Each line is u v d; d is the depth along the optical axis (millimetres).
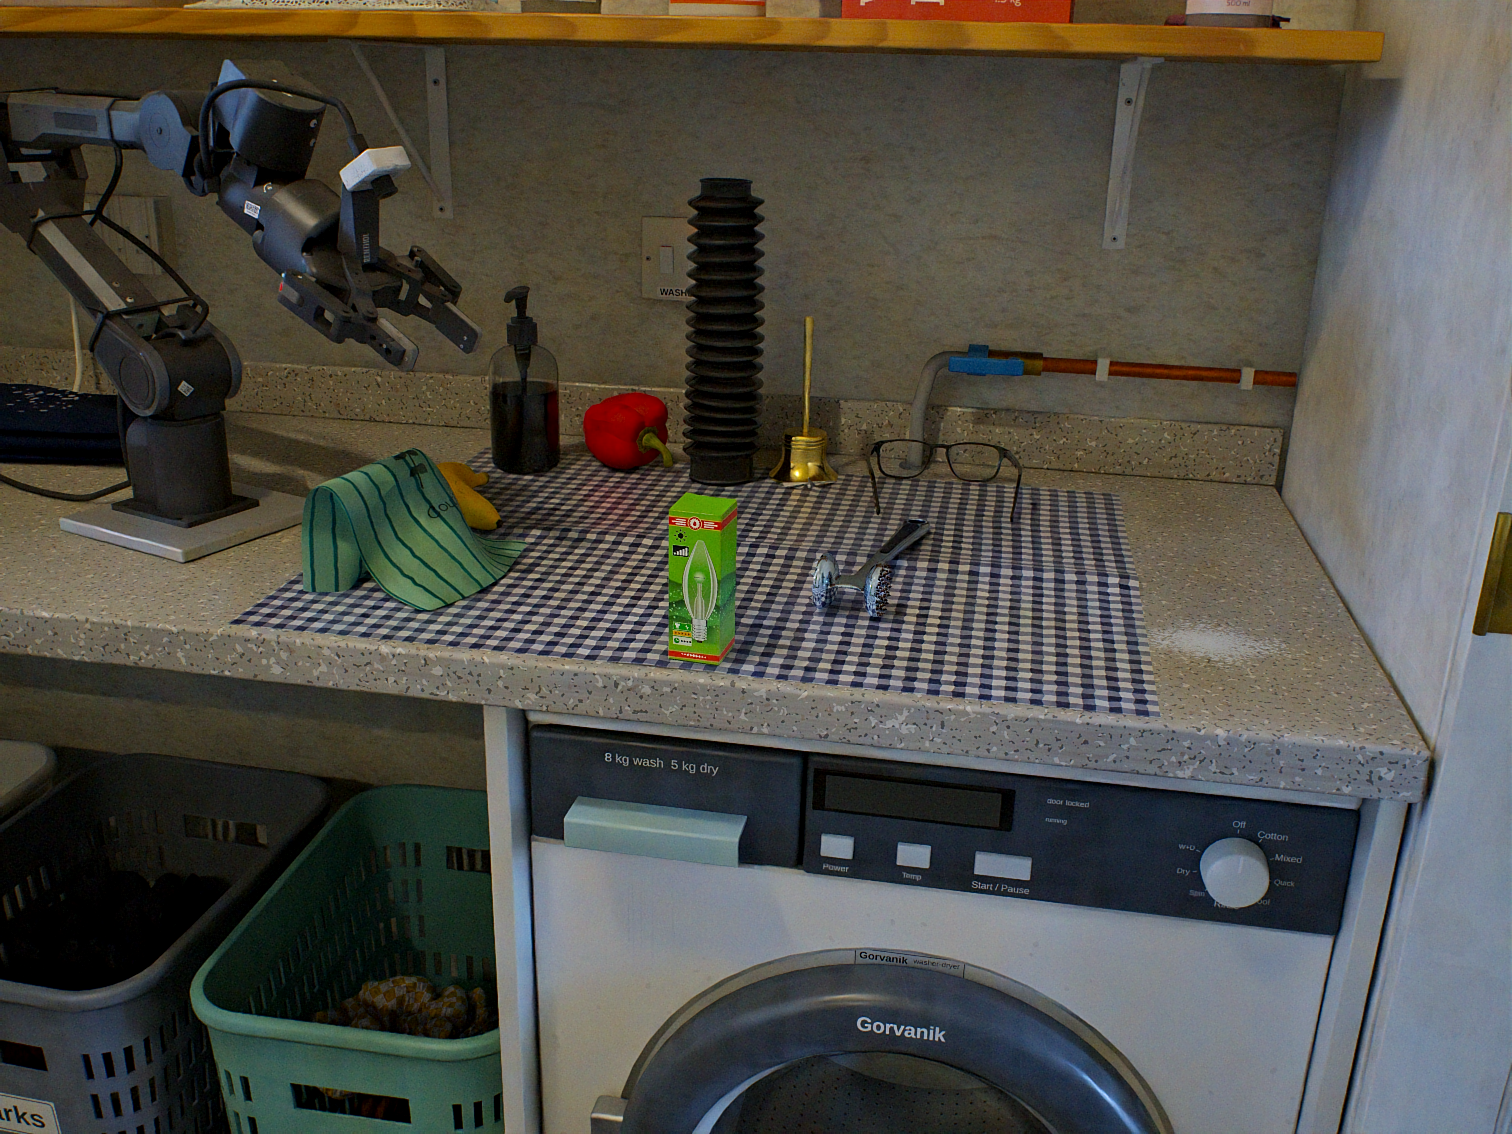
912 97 1365
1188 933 984
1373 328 1094
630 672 937
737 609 1047
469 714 1697
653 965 1079
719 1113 1085
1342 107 1266
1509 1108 921
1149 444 1417
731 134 1409
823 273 1439
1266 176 1329
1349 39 1038
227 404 1597
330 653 974
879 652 976
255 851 1646
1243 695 924
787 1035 1019
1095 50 1074
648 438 1381
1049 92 1340
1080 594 1096
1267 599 1098
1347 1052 959
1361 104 1193
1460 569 843
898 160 1387
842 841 1001
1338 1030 954
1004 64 1339
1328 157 1313
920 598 1079
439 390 1542
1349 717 895
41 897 1537
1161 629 1032
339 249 1008
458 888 1616
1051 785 963
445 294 1034
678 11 1182
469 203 1484
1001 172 1373
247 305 1571
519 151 1455
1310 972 977
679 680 931
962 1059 997
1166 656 984
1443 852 870
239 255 1552
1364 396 1105
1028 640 1004
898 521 1263
